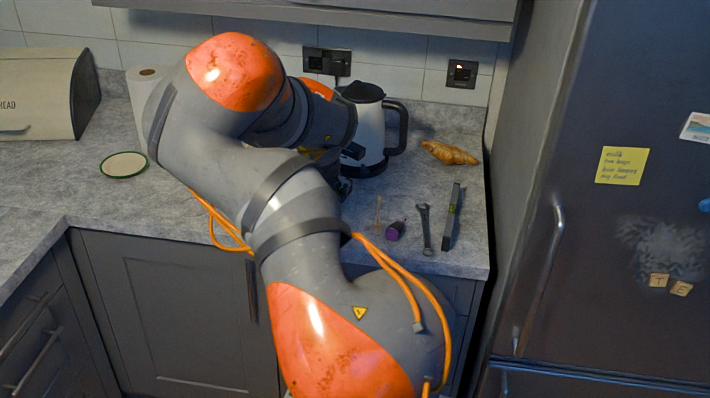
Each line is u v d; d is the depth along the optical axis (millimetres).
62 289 1451
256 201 723
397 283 706
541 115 1096
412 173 1588
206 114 771
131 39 1755
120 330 1666
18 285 1246
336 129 1103
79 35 1773
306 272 682
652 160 978
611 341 1251
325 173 1314
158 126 789
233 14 1339
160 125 787
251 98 786
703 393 1314
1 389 1257
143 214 1399
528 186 1140
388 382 641
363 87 1499
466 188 1540
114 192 1466
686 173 983
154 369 1763
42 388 1424
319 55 1688
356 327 651
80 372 1581
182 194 1470
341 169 1542
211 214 894
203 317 1584
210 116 773
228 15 1342
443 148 1603
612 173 1004
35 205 1410
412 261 1313
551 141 994
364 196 1494
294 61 1720
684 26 841
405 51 1650
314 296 667
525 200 1153
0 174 1509
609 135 963
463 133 1766
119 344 1708
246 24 1673
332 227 720
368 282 711
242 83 765
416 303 676
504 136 1523
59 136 1644
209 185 764
